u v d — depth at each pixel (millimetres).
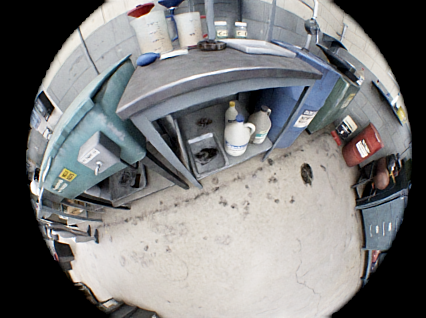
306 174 940
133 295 344
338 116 1058
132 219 795
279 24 391
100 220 708
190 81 175
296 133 850
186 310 366
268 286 504
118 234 705
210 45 234
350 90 459
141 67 260
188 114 955
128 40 261
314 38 457
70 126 98
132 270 538
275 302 376
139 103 162
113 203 650
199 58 223
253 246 708
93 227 673
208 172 687
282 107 677
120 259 571
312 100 512
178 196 905
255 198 881
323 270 441
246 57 222
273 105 724
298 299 319
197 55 241
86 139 164
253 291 495
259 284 529
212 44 235
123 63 249
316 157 1016
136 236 725
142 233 745
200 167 732
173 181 669
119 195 679
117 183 723
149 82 178
